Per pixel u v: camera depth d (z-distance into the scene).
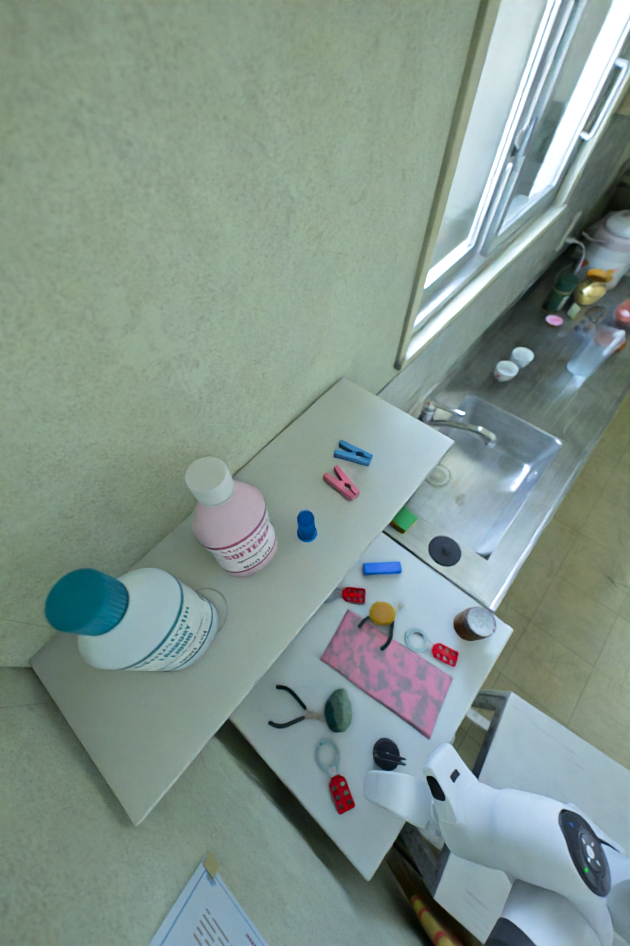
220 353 0.396
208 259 0.319
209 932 0.345
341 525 0.516
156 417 0.379
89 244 0.245
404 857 1.271
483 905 0.733
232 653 0.439
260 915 0.427
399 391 0.976
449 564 1.018
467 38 0.405
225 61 0.243
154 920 0.312
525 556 1.021
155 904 0.326
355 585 0.915
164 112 0.234
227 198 0.300
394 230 0.516
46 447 0.306
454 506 1.295
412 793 0.525
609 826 0.784
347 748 0.751
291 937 0.439
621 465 2.087
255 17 0.242
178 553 0.505
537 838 0.409
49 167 0.208
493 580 0.995
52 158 0.207
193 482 0.305
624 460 2.103
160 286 0.300
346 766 0.736
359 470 0.560
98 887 0.296
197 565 0.495
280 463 0.572
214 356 0.392
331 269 0.459
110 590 0.251
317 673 0.821
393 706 0.781
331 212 0.400
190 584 0.483
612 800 0.805
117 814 0.377
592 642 1.640
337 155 0.361
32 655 0.451
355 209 0.428
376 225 0.477
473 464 1.379
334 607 0.891
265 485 0.554
